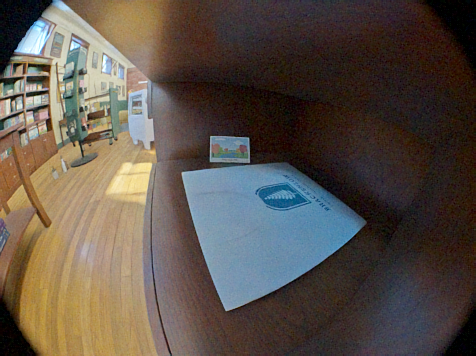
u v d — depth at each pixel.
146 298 0.145
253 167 0.509
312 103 0.557
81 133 1.129
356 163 0.438
